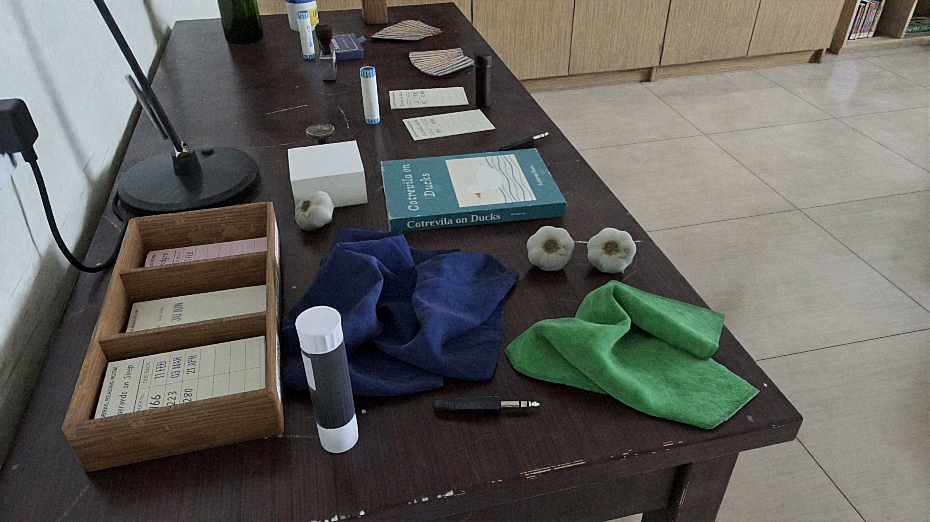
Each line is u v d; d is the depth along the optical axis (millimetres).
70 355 604
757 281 1907
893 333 1727
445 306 627
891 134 2676
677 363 579
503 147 920
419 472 499
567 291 674
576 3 2837
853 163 2481
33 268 643
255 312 624
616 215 792
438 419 540
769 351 1674
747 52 3179
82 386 507
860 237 2085
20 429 537
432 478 494
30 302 627
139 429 490
